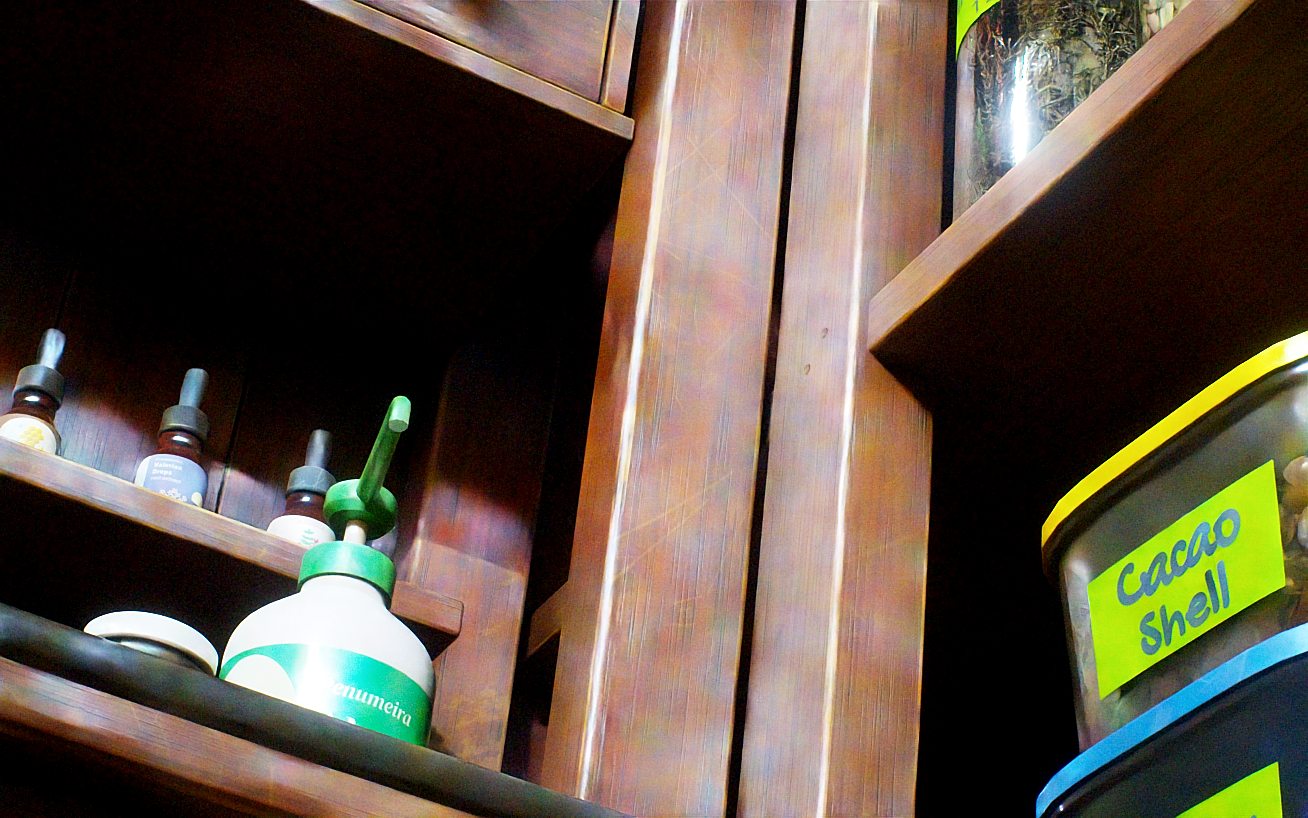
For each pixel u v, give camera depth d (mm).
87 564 1183
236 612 1206
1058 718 1345
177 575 1183
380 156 1259
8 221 1332
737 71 1241
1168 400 1099
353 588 1073
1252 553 818
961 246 1044
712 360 1143
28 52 1217
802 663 1023
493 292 1342
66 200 1312
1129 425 1117
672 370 1128
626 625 1050
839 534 1037
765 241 1195
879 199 1142
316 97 1226
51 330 1241
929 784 1423
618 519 1075
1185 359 1073
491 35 1218
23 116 1258
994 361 1088
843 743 985
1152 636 854
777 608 1064
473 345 1410
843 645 1008
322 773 835
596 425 1135
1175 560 854
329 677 1018
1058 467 1150
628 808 1008
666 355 1131
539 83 1218
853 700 998
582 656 1050
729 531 1101
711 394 1133
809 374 1119
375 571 1081
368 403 1397
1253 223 995
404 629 1052
